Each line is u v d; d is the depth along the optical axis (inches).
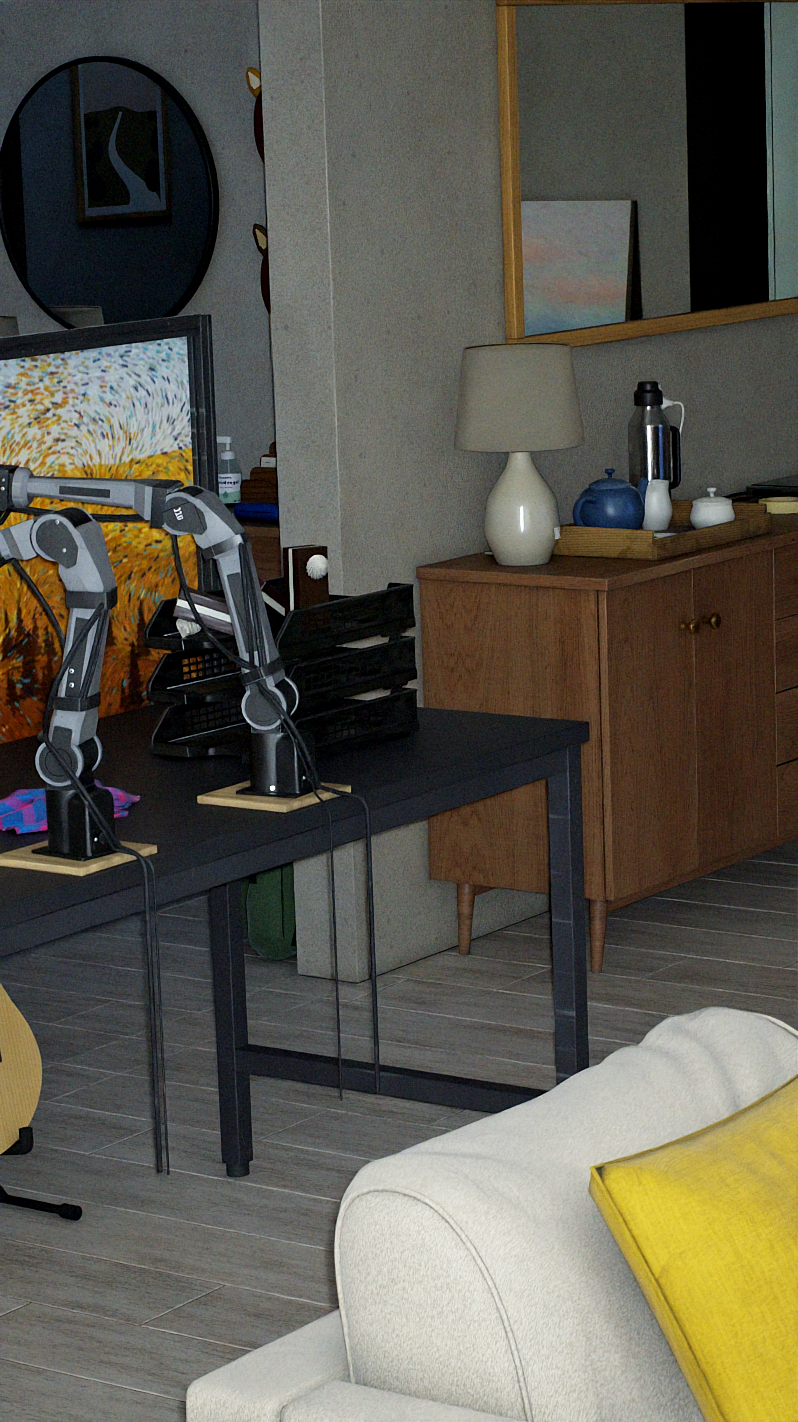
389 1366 125.09
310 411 276.28
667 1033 140.82
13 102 339.76
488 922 297.18
